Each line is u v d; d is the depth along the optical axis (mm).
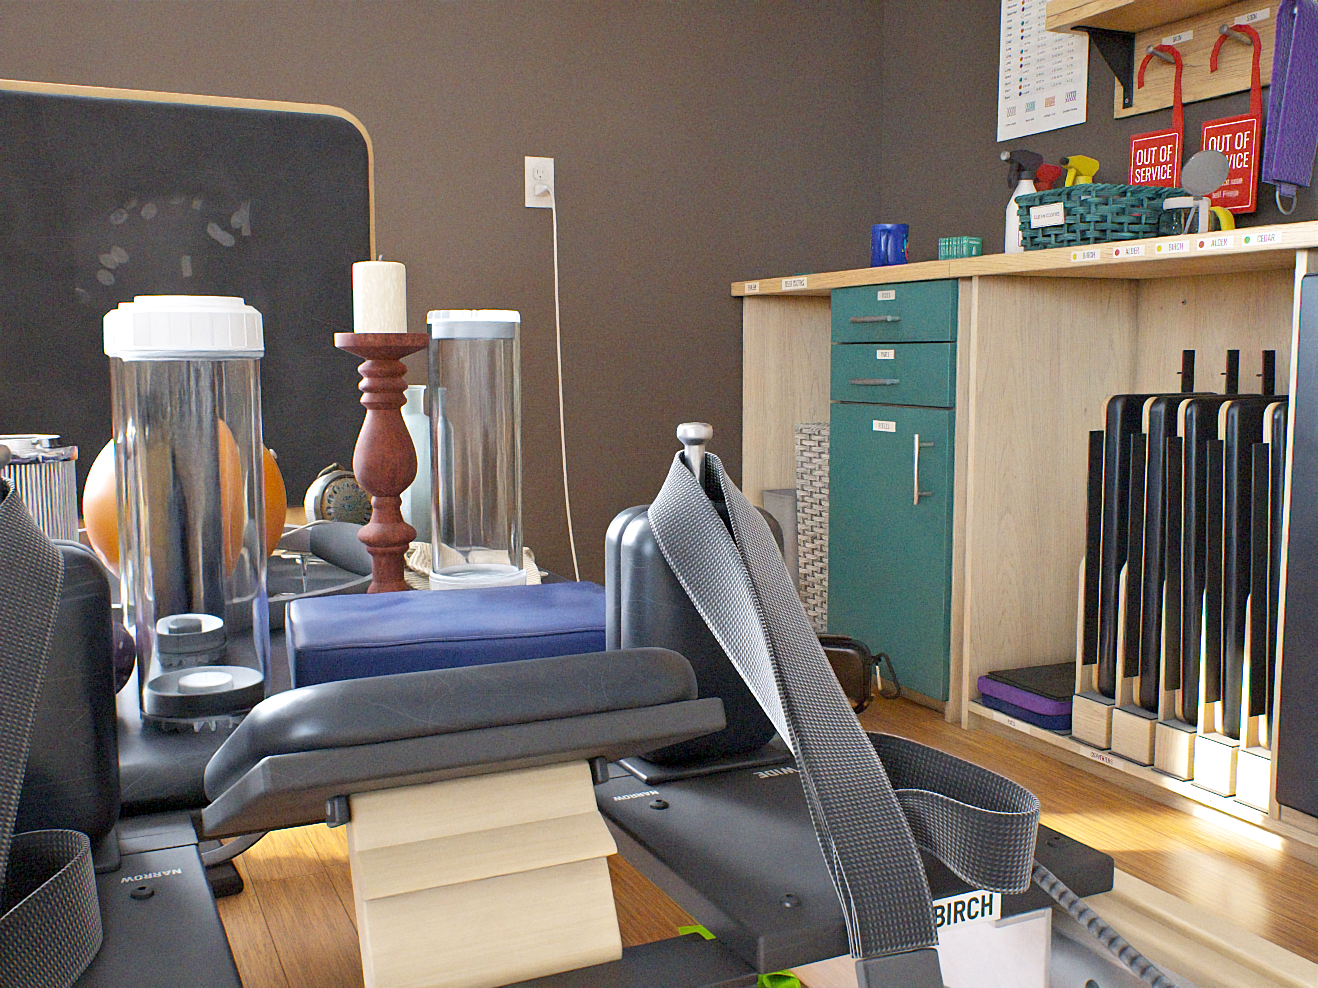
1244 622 1937
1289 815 1826
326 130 1713
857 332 2724
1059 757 2292
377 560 1003
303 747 476
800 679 641
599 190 3046
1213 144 2332
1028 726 2317
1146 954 606
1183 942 598
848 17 3282
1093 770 2216
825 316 3298
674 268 3147
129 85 2604
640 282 3113
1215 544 1938
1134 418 2134
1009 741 2410
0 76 2507
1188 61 2423
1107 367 2539
